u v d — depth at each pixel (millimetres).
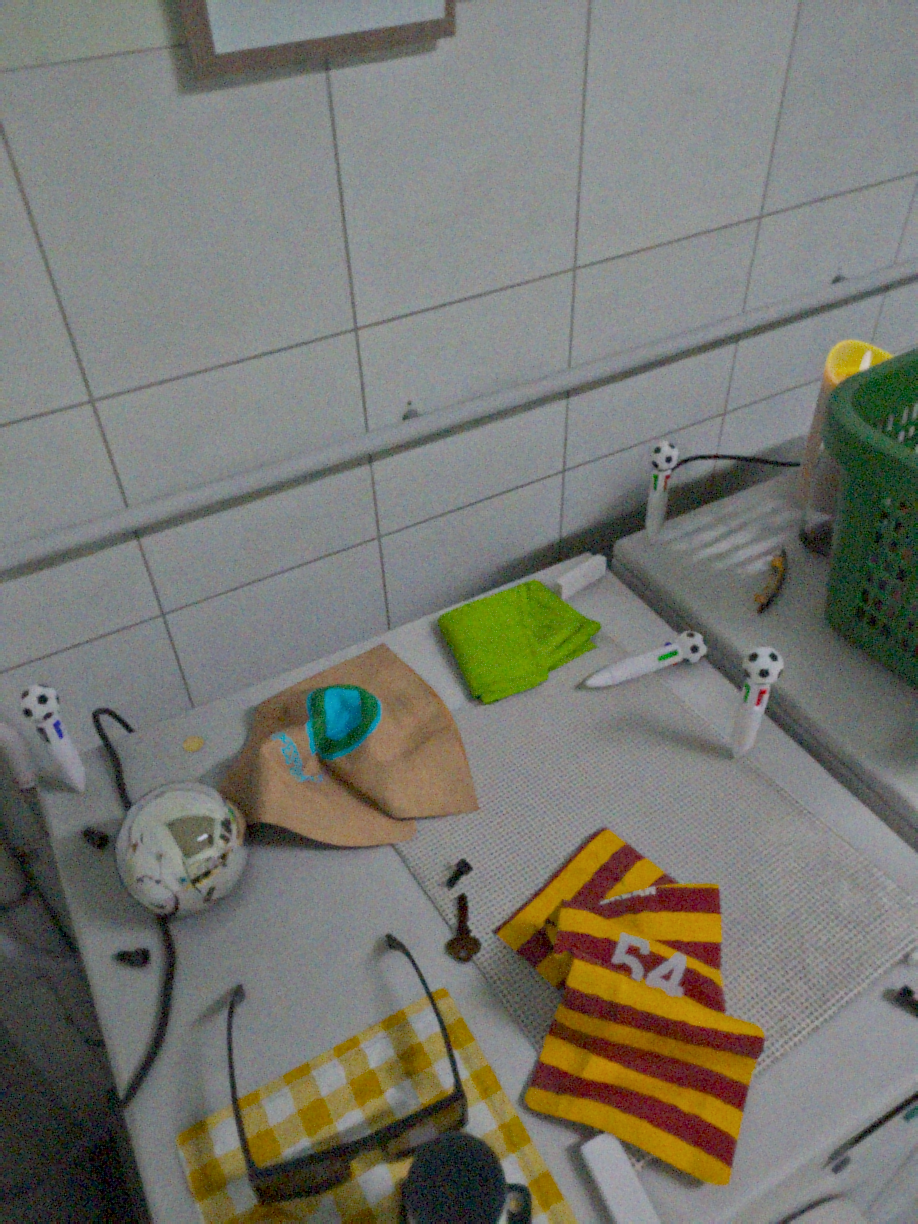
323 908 727
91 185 720
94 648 968
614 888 719
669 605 992
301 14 708
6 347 758
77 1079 1404
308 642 1110
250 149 760
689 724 844
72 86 678
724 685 881
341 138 789
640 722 852
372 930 712
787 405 1288
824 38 967
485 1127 606
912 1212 1301
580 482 1177
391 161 821
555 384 1017
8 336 754
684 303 1086
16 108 669
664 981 642
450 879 729
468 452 1058
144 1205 1342
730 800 783
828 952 680
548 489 1156
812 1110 608
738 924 704
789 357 1231
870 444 742
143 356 815
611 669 869
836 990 663
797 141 1028
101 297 770
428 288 912
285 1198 576
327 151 790
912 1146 878
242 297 827
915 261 1198
